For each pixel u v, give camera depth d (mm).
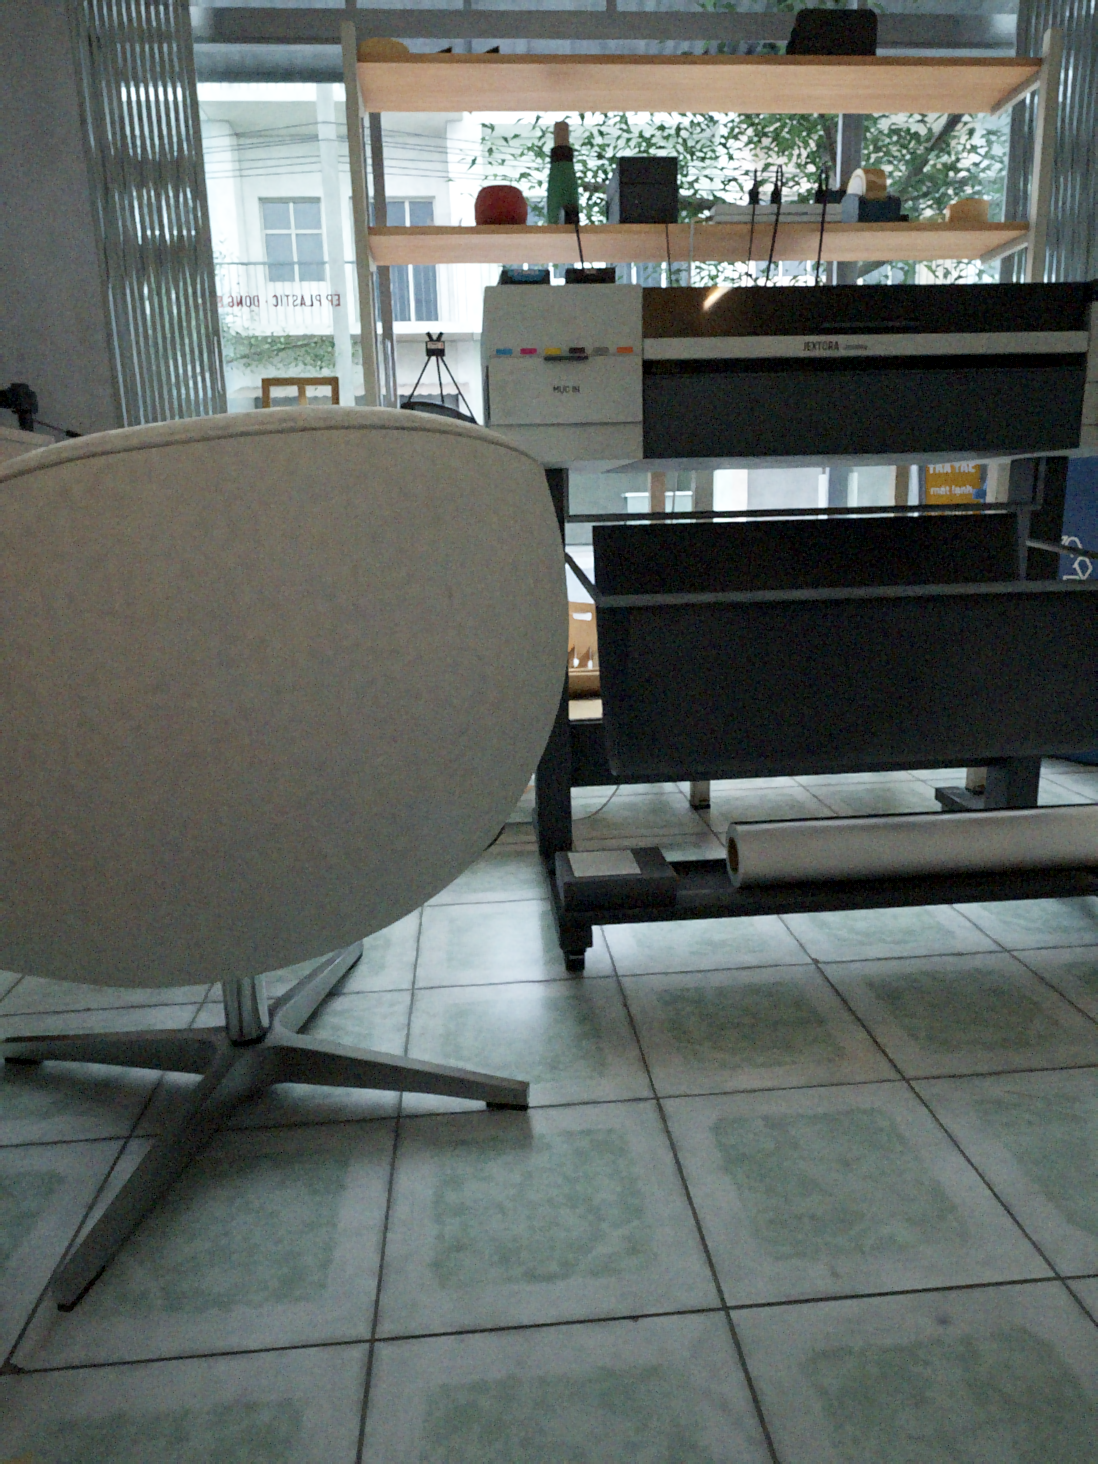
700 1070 1150
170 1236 906
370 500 720
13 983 1421
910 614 1221
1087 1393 720
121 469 639
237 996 1100
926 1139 1013
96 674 643
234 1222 922
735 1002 1306
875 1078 1124
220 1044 1116
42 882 703
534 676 896
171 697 659
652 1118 1062
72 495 632
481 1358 765
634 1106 1084
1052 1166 967
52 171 3147
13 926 743
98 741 655
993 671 1273
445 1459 684
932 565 1569
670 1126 1047
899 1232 885
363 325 1855
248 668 676
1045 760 2476
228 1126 1069
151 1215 934
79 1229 920
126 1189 913
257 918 779
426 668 767
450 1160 1002
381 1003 1331
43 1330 804
